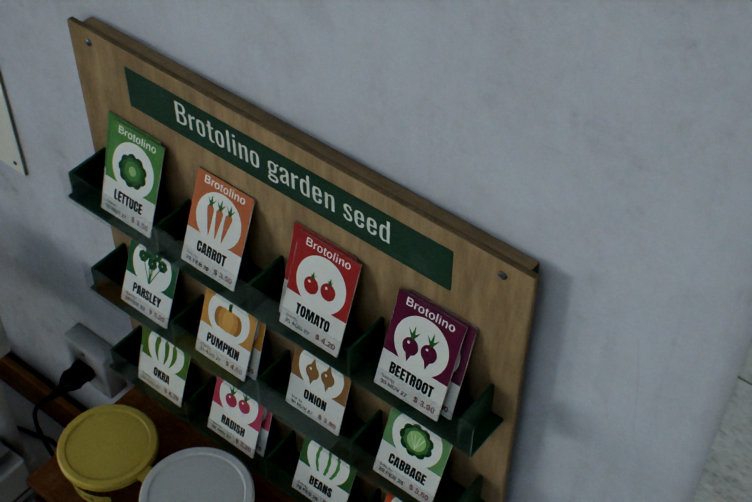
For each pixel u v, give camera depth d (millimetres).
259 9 1058
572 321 1034
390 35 970
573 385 1086
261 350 1332
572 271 996
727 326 920
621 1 806
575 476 1168
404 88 997
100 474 1468
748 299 890
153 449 1492
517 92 917
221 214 1225
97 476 1466
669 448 1051
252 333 1323
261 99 1135
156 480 1406
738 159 821
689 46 793
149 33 1190
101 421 1521
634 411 1052
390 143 1050
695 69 800
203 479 1408
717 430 997
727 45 774
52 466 1565
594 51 846
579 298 1011
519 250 1024
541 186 961
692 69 802
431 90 977
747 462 975
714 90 800
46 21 1304
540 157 942
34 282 1766
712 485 1021
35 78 1396
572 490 1186
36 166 1532
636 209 909
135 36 1209
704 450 1023
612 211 926
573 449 1144
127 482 1463
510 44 893
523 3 862
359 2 970
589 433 1113
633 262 944
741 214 847
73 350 1733
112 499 1533
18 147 1526
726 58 780
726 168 832
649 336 983
